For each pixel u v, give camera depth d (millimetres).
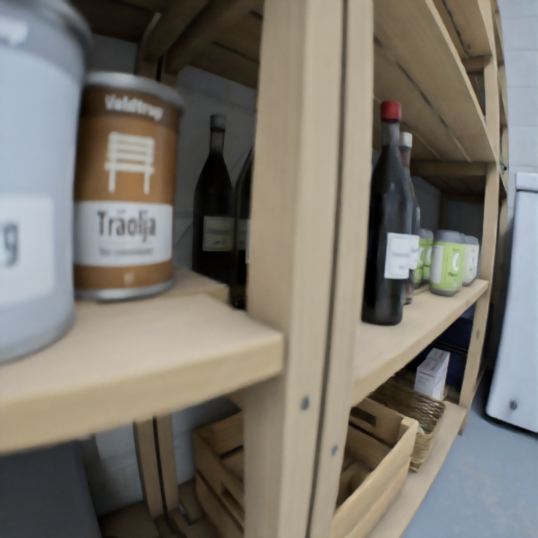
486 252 886
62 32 92
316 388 187
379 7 309
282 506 178
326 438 205
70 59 104
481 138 669
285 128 160
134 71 432
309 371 179
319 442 205
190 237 576
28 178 91
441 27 319
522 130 1281
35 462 283
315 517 213
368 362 268
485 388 1278
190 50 375
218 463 453
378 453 654
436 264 588
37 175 95
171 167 220
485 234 886
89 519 245
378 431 655
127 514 480
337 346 198
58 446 328
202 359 128
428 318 418
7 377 78
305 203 159
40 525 207
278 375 172
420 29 332
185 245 570
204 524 505
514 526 530
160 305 191
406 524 519
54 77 95
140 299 205
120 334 136
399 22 329
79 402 89
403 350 301
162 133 201
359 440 696
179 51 393
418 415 827
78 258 175
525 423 867
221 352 135
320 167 164
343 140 180
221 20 308
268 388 180
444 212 1662
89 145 167
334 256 190
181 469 610
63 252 121
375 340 324
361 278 210
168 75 448
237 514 420
